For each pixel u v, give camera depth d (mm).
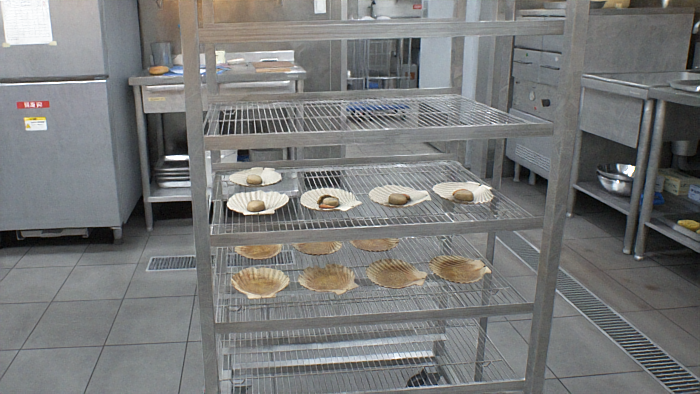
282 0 2997
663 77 2513
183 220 2783
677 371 1513
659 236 2407
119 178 2382
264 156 2697
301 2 3009
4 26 2127
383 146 4194
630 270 2105
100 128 2253
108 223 2358
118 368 1606
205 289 829
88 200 2327
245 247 1172
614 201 2362
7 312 1928
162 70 2502
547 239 854
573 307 1860
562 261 2202
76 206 2330
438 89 1228
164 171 2706
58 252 2427
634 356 1587
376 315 888
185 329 1805
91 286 2111
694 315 1779
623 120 2235
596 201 2872
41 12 2124
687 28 2512
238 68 2701
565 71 789
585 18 763
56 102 2215
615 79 2301
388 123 5043
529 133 827
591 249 2303
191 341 1737
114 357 1659
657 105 2038
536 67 2870
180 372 1583
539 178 3295
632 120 2181
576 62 778
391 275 1031
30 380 1555
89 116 2238
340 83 3134
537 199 2934
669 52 2536
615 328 1729
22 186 2293
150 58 3012
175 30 3003
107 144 2272
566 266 2160
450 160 1261
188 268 2248
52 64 2177
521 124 823
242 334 1770
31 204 2315
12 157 2260
